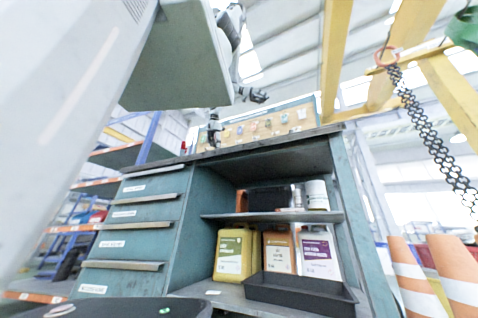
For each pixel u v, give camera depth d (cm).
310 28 609.4
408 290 69.3
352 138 617.0
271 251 92.7
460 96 97.1
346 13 311.4
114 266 76.2
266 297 56.9
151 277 70.3
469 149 951.0
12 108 17.8
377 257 45.7
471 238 139.3
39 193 19.2
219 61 51.3
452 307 46.3
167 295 64.7
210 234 94.3
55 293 101.5
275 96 898.9
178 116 1025.6
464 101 95.4
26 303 133.1
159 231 78.9
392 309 41.5
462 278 45.1
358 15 587.2
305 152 82.4
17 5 20.7
